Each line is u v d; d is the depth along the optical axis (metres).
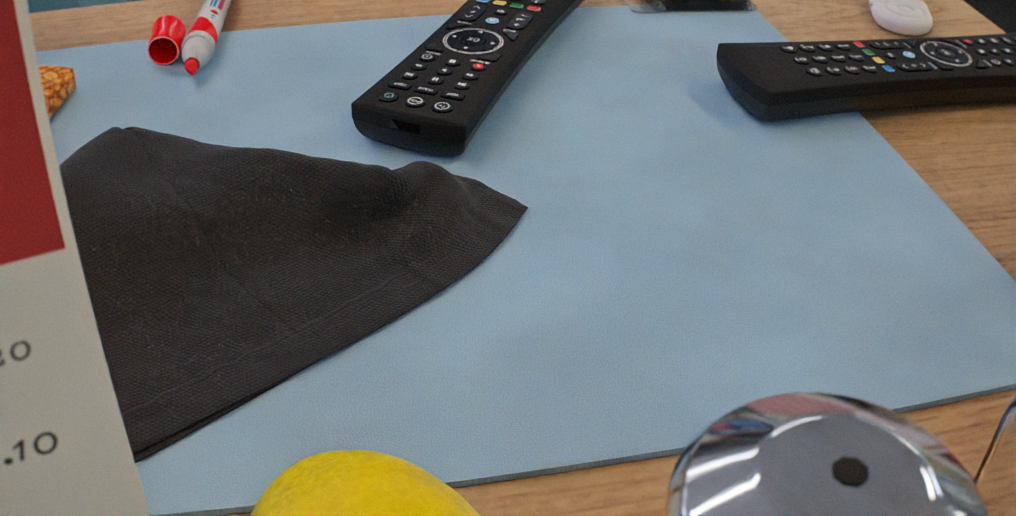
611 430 0.342
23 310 0.173
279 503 0.246
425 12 0.621
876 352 0.378
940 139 0.522
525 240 0.428
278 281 0.395
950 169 0.497
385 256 0.409
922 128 0.531
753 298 0.402
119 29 0.594
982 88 0.544
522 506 0.318
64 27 0.597
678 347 0.377
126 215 0.393
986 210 0.468
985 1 2.281
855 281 0.414
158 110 0.507
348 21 0.599
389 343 0.373
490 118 0.510
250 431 0.334
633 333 0.383
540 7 0.569
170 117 0.501
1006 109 0.557
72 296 0.176
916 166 0.498
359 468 0.249
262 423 0.337
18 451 0.181
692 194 0.461
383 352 0.369
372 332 0.377
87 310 0.179
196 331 0.368
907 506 0.148
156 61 0.546
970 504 0.154
